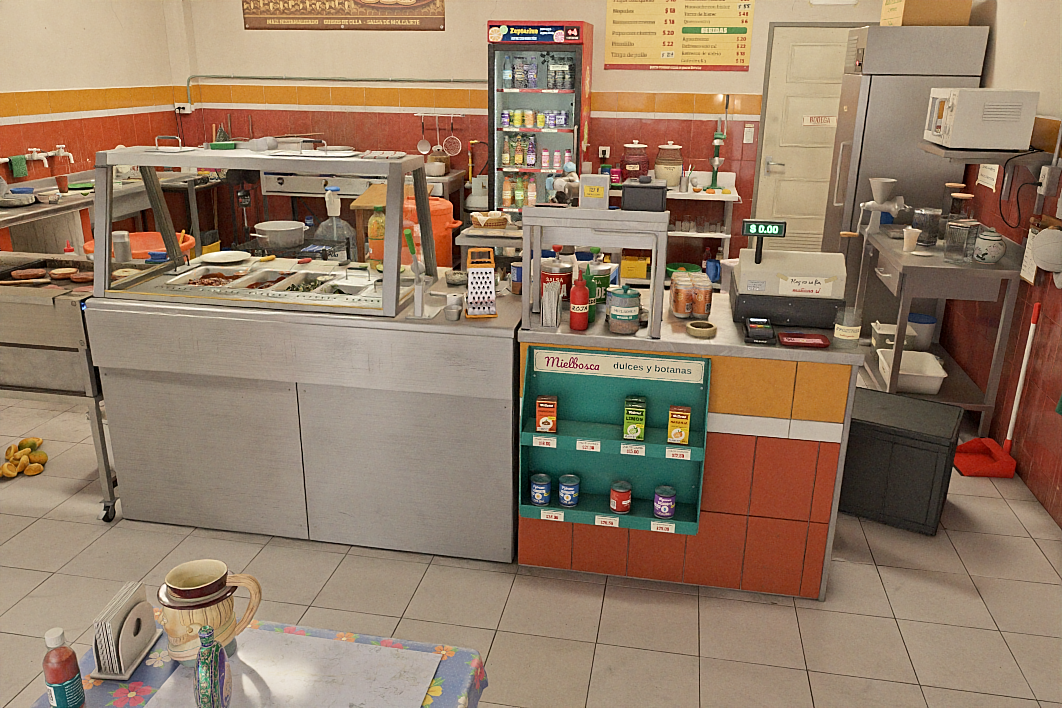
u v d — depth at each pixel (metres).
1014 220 4.109
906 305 4.040
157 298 3.075
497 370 2.847
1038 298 3.775
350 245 5.245
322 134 7.040
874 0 6.199
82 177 6.219
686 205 6.907
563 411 2.868
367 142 7.231
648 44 6.572
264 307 3.004
